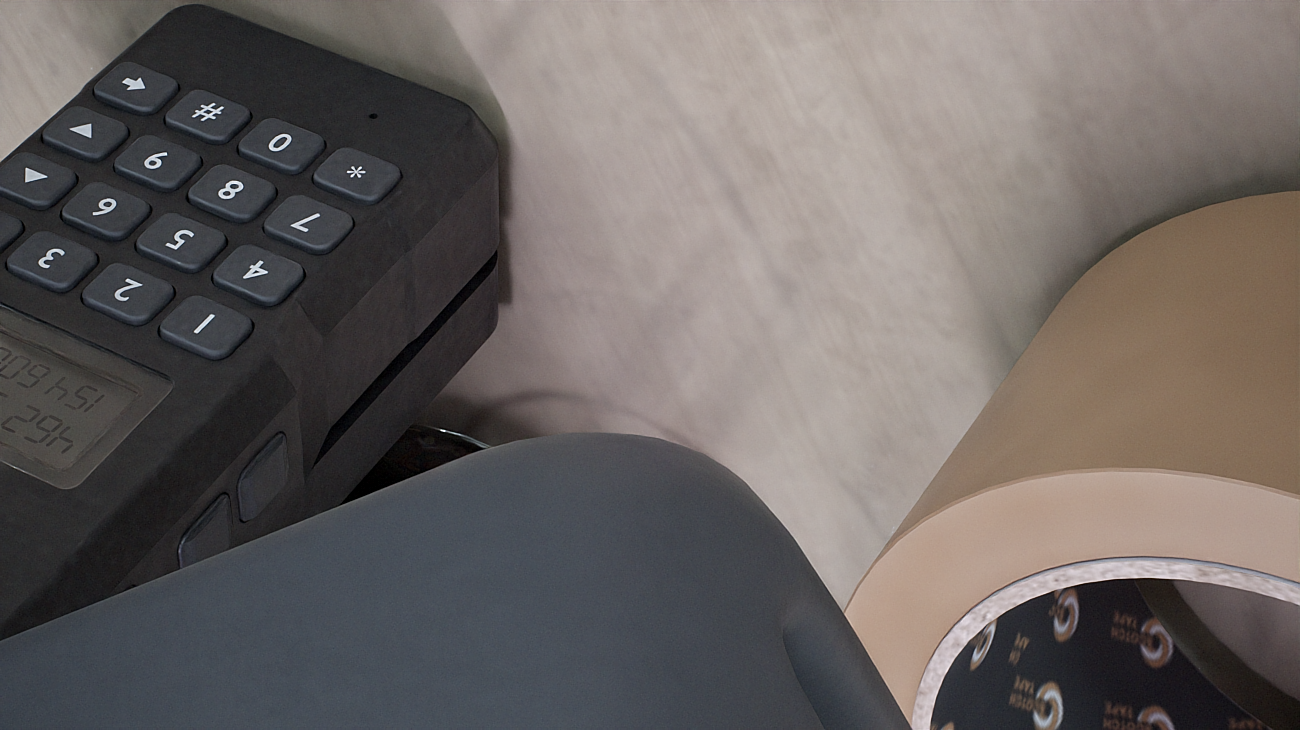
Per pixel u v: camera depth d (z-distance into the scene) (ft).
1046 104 1.020
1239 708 1.133
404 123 1.148
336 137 1.140
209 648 0.173
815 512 1.225
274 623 0.172
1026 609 1.043
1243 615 1.132
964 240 1.082
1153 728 1.106
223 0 1.211
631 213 1.166
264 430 1.046
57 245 1.084
